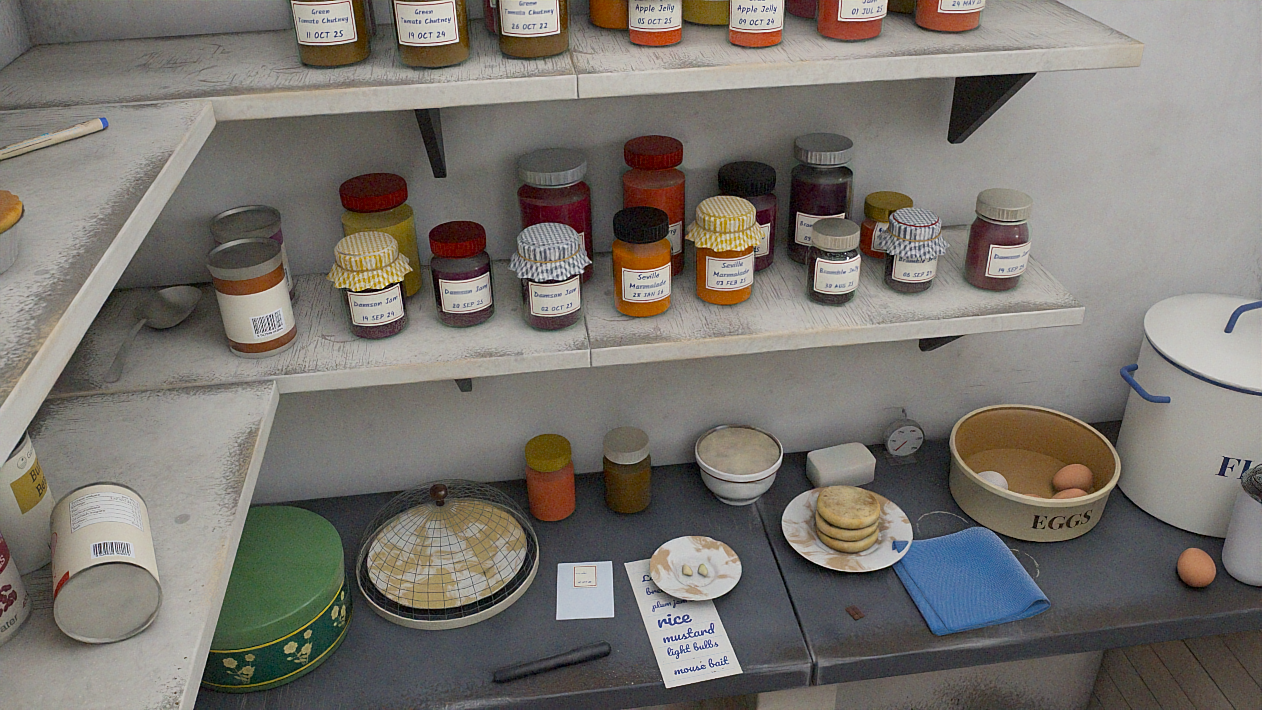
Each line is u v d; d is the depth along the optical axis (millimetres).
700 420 1504
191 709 755
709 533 1403
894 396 1528
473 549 1271
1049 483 1464
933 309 1199
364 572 1294
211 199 1242
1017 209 1175
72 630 766
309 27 989
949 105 1305
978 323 1188
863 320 1180
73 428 1028
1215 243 1464
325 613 1200
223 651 1146
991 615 1253
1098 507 1362
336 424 1426
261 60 1047
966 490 1403
